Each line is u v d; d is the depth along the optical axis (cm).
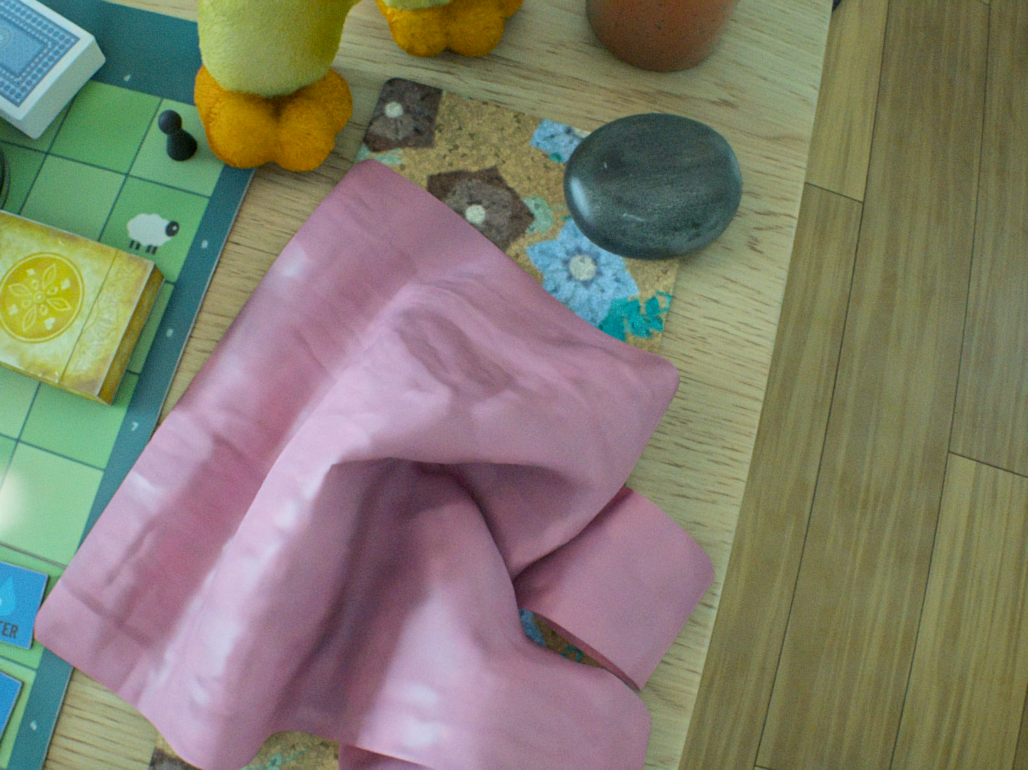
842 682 113.4
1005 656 115.6
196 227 42.5
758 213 45.0
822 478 119.9
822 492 119.4
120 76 44.2
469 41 44.2
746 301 43.8
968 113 136.4
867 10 139.7
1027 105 138.0
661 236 41.1
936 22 140.5
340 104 42.3
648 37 43.6
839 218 129.6
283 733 37.3
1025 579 118.4
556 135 45.0
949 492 120.7
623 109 45.9
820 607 115.6
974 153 134.6
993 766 111.8
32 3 42.9
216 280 42.2
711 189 41.6
